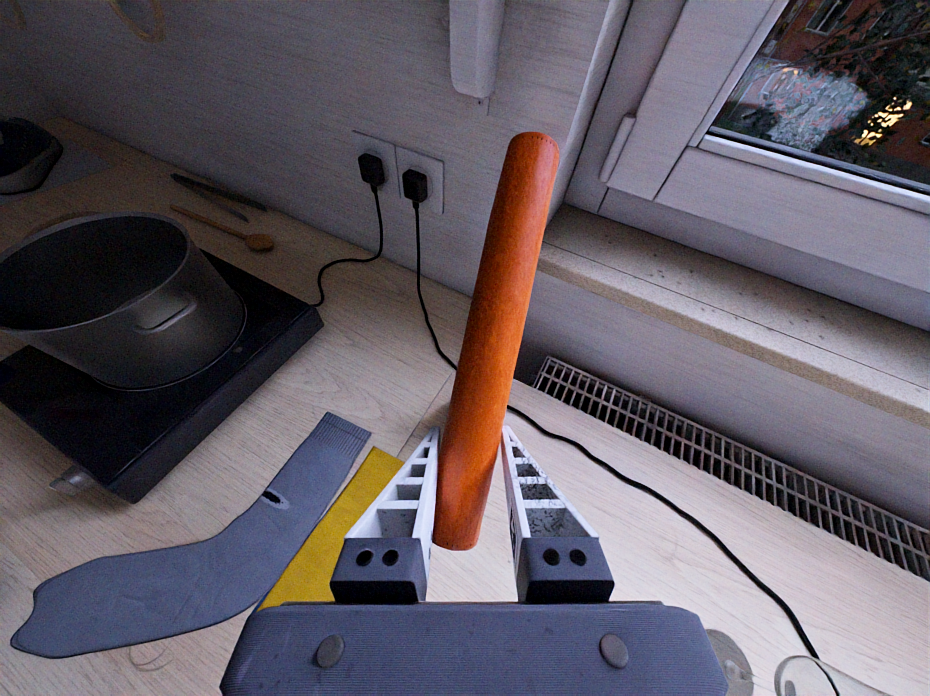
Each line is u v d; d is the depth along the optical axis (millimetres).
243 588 345
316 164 572
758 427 530
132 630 319
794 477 510
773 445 543
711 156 380
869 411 416
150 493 393
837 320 417
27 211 670
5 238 620
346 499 405
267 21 417
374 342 548
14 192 687
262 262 637
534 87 332
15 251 353
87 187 733
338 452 434
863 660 354
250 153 638
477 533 139
